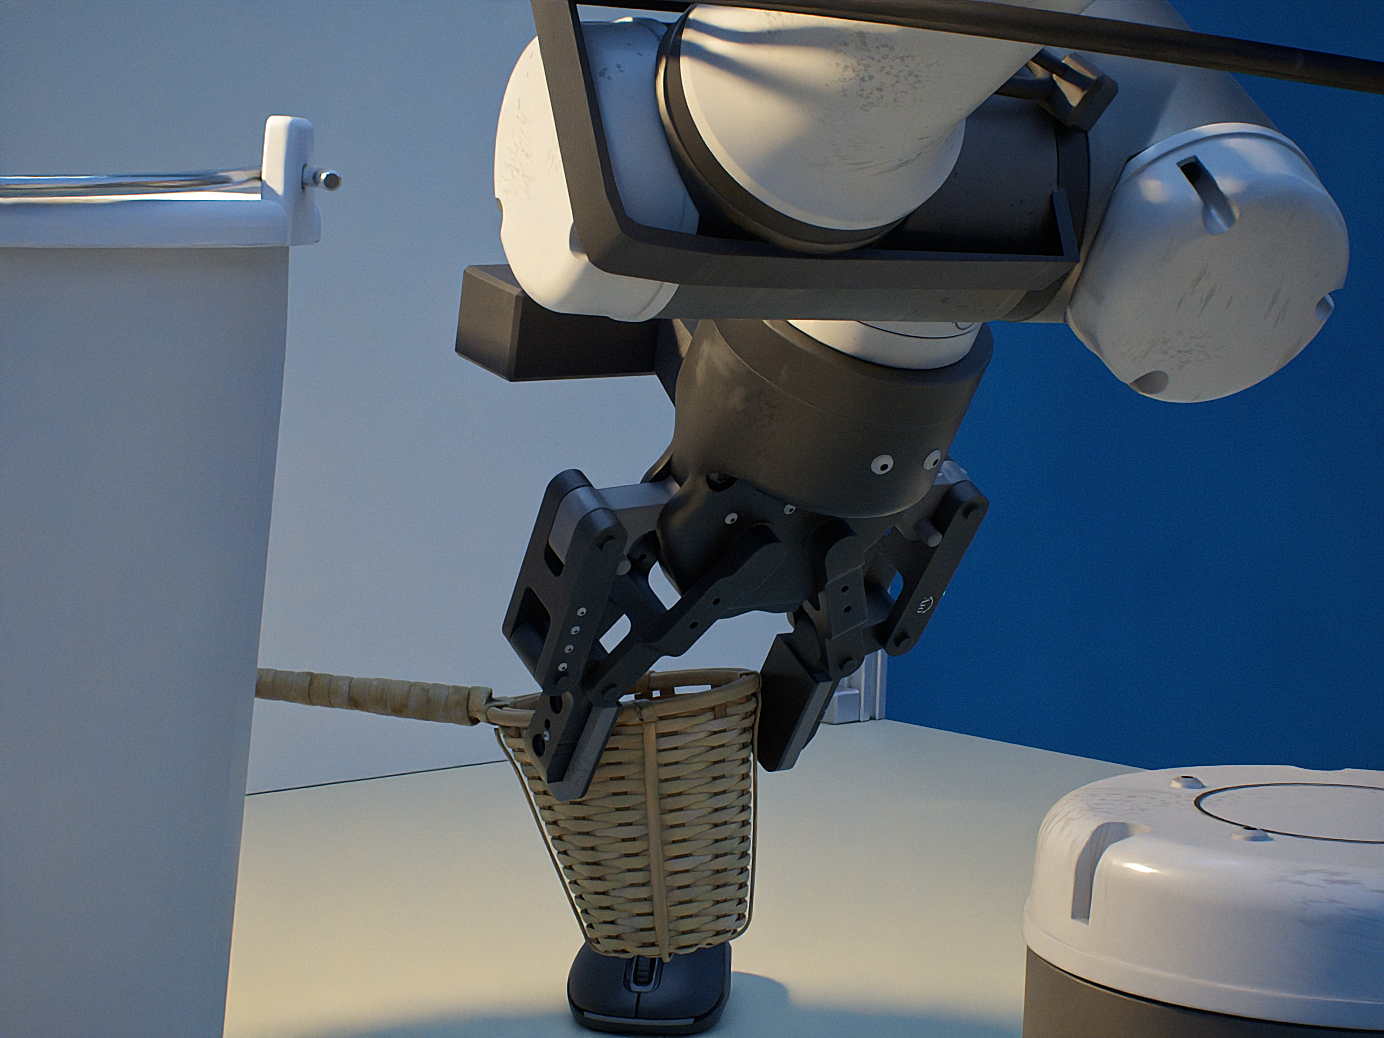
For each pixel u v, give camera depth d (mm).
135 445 749
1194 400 741
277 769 1537
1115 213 716
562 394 1639
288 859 1390
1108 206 718
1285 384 2227
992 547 2031
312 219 810
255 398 799
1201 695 2196
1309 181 717
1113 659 2126
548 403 1633
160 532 762
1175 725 2179
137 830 771
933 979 1220
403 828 1463
